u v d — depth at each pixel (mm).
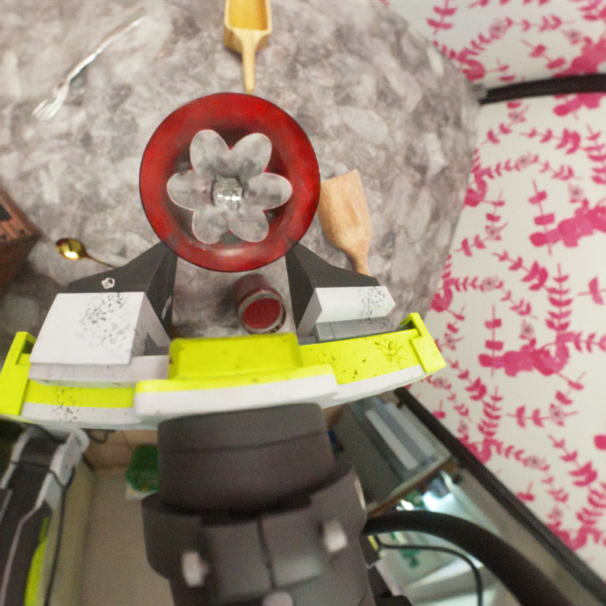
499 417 346
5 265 138
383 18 223
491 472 321
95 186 194
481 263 425
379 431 1414
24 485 93
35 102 116
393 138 325
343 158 308
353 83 263
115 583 443
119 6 107
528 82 243
